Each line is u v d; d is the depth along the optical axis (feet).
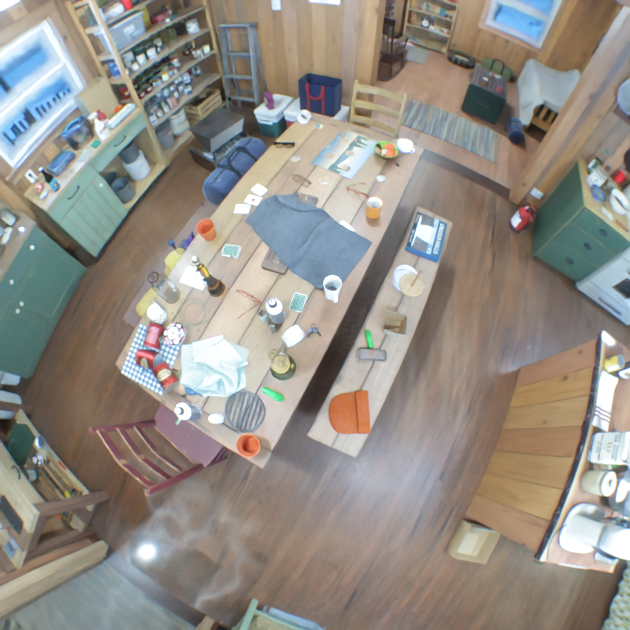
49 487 4.852
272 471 5.997
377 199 5.109
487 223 8.255
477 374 6.681
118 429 3.826
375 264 7.738
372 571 5.033
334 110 7.847
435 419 6.346
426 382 6.662
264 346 4.478
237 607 4.594
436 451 6.076
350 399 5.099
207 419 4.084
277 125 9.015
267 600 4.720
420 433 6.246
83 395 6.480
